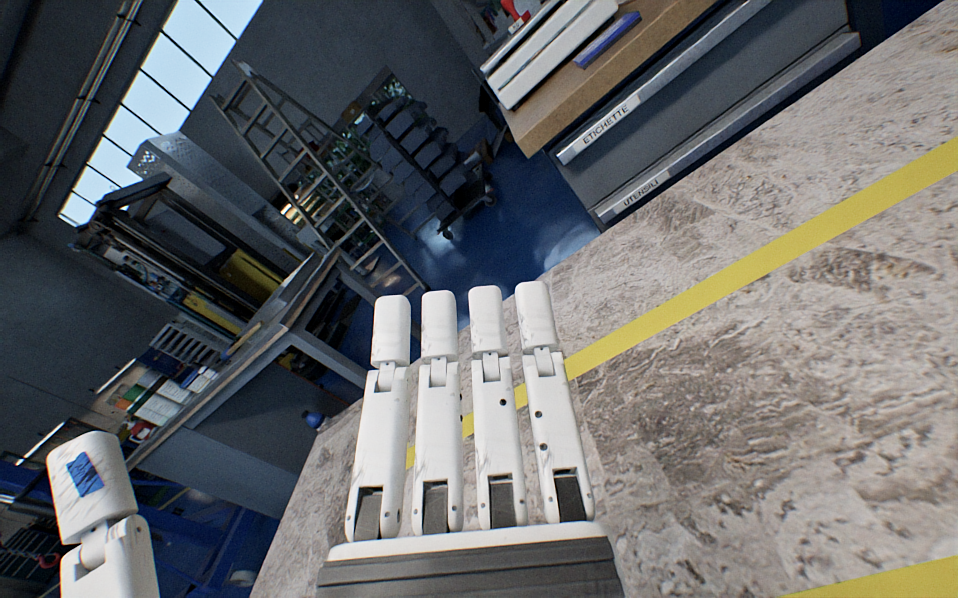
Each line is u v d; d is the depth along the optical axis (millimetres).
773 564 183
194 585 1896
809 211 299
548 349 134
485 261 2692
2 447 7558
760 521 197
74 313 9714
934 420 178
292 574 452
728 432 234
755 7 528
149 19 7289
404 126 2958
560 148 654
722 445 232
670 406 271
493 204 3425
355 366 1412
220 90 8045
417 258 4070
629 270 400
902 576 155
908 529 162
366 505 106
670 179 703
